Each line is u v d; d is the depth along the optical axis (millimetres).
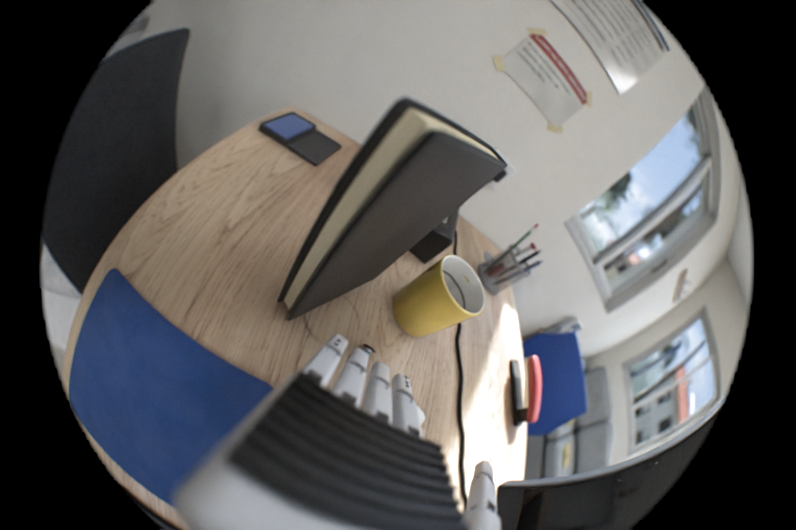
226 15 170
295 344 201
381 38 300
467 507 59
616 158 364
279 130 323
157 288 126
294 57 326
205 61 268
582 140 374
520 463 267
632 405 852
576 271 711
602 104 279
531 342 782
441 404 261
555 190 502
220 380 133
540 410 575
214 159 229
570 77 267
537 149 434
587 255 714
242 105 407
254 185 259
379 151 94
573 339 642
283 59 326
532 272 751
